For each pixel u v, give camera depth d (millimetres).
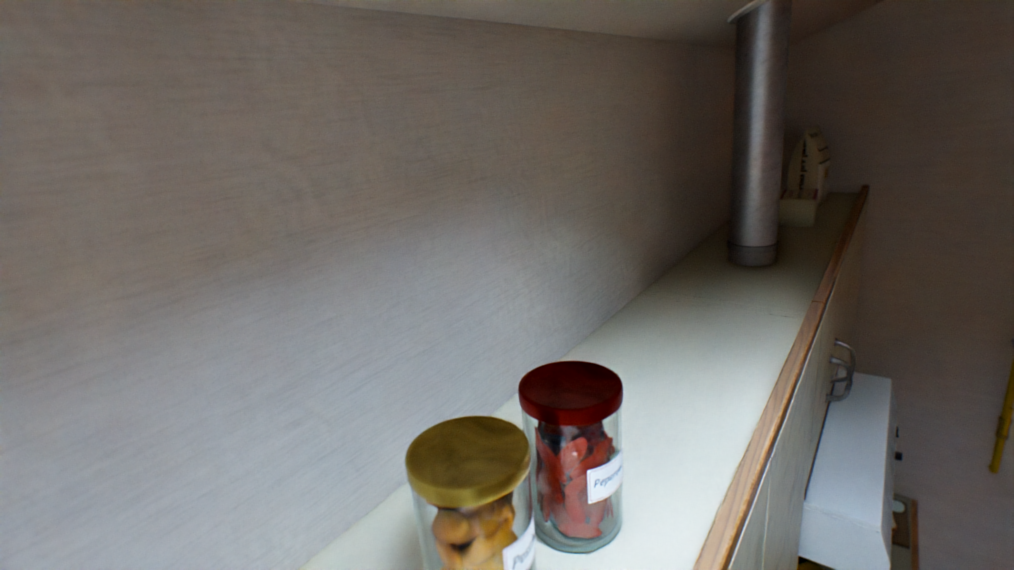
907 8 1711
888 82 1788
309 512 506
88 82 338
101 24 340
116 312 362
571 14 726
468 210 646
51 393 339
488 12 614
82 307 347
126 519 381
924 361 1950
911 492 2098
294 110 451
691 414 685
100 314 355
